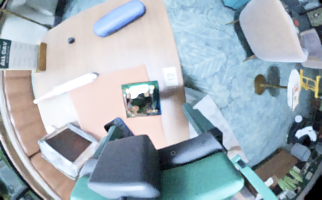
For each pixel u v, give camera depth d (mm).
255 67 961
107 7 254
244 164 243
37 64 245
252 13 475
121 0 251
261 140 1082
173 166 51
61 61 278
